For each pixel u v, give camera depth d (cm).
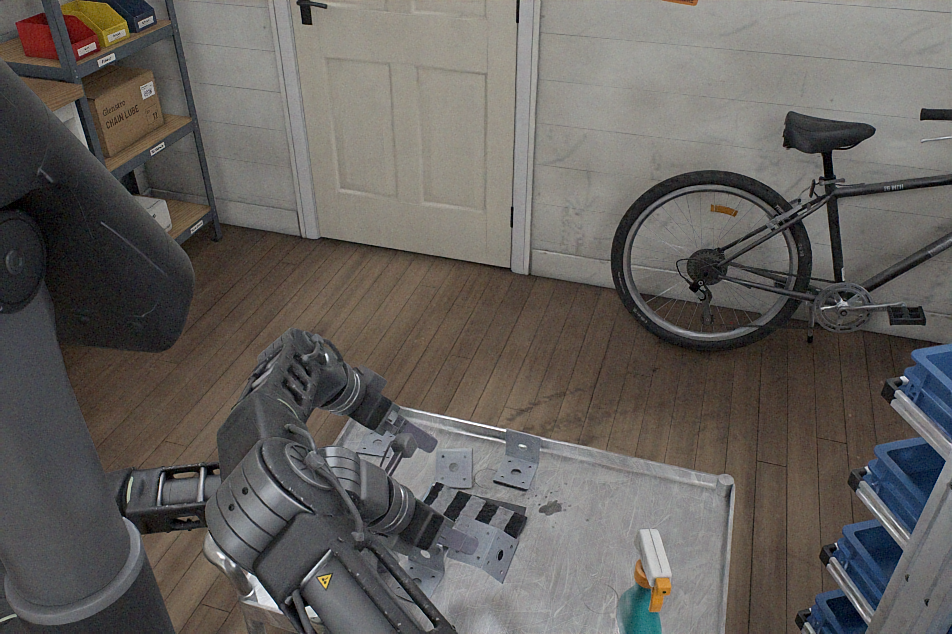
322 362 98.8
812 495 234.7
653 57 270.3
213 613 203.0
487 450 139.3
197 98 336.0
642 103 280.1
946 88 248.5
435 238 338.6
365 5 292.5
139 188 365.1
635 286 288.6
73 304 29.9
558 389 273.4
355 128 321.4
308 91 318.1
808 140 238.6
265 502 63.6
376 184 333.1
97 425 259.2
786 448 250.4
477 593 115.8
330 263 340.1
